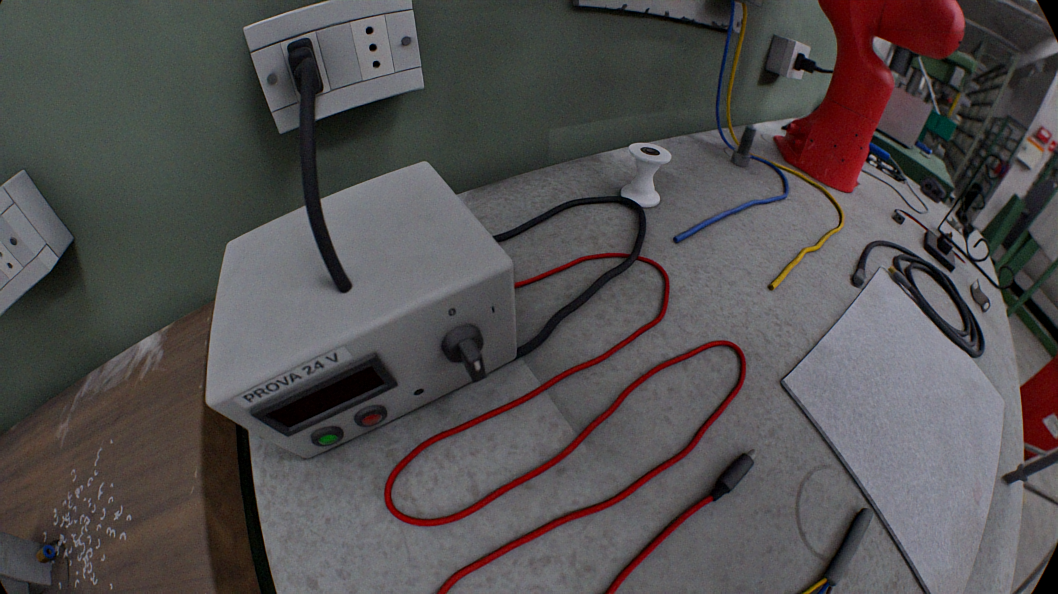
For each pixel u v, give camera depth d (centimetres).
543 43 29.2
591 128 40.6
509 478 16.8
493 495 15.8
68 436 13.5
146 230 18.6
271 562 12.3
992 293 23.2
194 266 23.7
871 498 12.2
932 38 16.2
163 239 20.2
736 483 14.6
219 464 17.5
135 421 16.6
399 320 13.3
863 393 17.3
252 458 16.5
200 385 19.9
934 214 40.2
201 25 12.9
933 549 8.0
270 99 16.6
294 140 23.4
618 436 18.2
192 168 18.9
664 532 13.8
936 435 13.2
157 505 12.6
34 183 8.7
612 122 41.6
